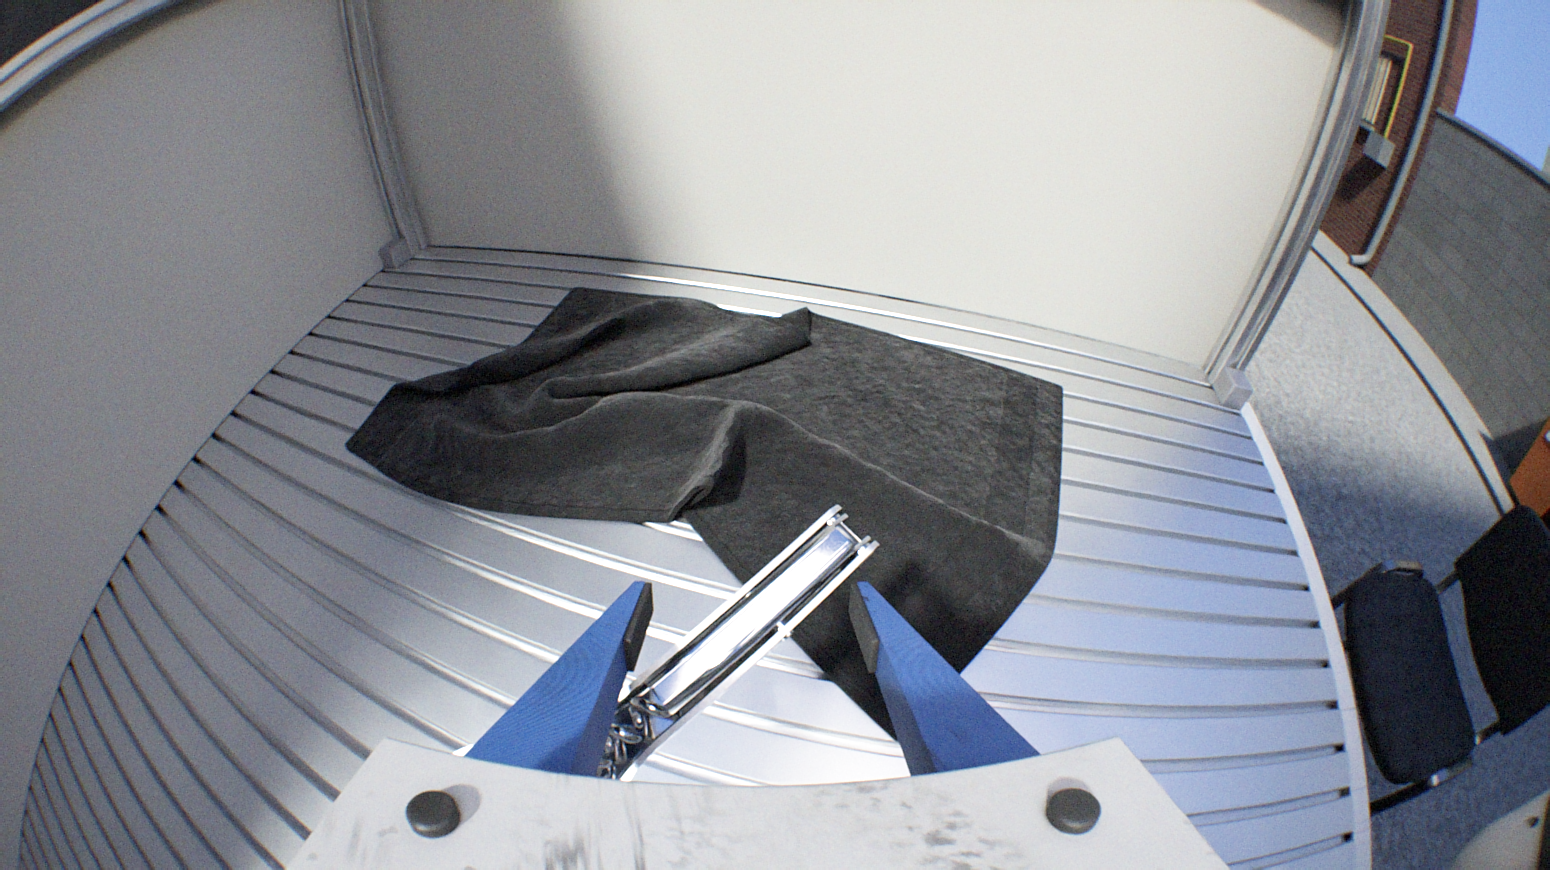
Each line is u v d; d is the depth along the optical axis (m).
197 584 0.304
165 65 0.227
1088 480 0.469
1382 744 0.465
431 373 0.536
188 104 0.286
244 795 0.195
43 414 0.171
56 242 0.157
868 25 0.456
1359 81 0.284
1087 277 0.586
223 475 0.401
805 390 0.533
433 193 0.695
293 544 0.361
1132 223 0.524
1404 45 2.215
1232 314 0.549
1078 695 0.324
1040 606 0.377
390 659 0.309
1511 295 1.550
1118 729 0.302
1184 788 0.262
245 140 0.394
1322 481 1.498
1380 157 3.012
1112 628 0.360
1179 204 0.490
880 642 0.126
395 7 0.481
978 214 0.572
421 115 0.601
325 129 0.519
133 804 0.127
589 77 0.543
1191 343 0.600
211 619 0.295
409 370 0.539
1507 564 0.429
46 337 0.167
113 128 0.191
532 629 0.346
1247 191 0.448
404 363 0.548
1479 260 1.907
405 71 0.552
